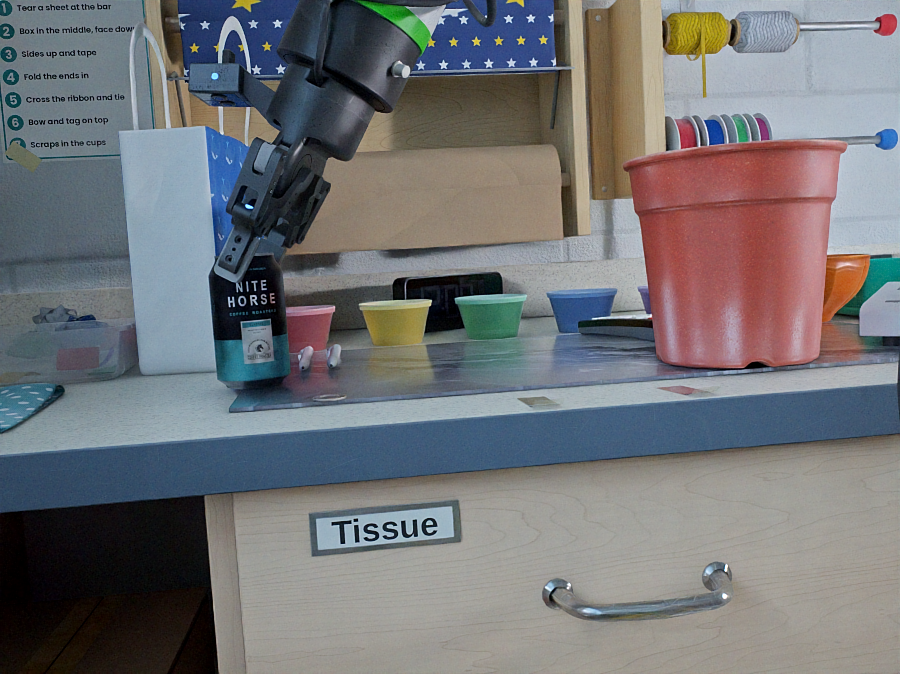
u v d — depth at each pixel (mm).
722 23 1158
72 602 912
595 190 1289
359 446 512
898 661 601
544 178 1088
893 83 1354
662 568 571
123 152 798
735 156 590
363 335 1130
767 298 609
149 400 661
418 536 546
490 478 551
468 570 554
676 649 578
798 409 548
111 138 1205
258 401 604
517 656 563
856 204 1363
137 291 810
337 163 1063
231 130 1211
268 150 609
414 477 544
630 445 535
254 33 1027
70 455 491
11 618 878
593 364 699
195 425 543
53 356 1076
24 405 634
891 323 701
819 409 550
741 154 589
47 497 491
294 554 538
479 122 1257
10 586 1145
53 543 1211
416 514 544
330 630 545
